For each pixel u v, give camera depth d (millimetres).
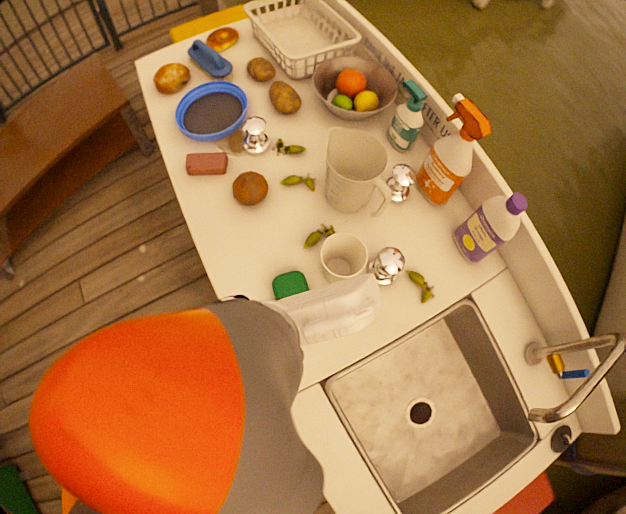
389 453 748
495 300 711
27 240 1590
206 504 122
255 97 839
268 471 147
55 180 1541
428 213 764
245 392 161
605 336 444
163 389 132
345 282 349
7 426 1237
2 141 1298
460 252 740
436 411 785
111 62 2039
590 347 481
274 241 723
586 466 729
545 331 676
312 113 831
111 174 1745
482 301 709
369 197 767
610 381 1689
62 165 1571
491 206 585
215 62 799
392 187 747
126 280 1571
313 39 920
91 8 1620
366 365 814
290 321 323
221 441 135
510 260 716
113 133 1644
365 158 798
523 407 640
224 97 831
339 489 577
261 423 156
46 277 1537
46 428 104
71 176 1552
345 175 780
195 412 134
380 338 675
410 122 709
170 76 790
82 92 1399
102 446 105
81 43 2132
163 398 129
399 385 803
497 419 769
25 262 1549
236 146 788
